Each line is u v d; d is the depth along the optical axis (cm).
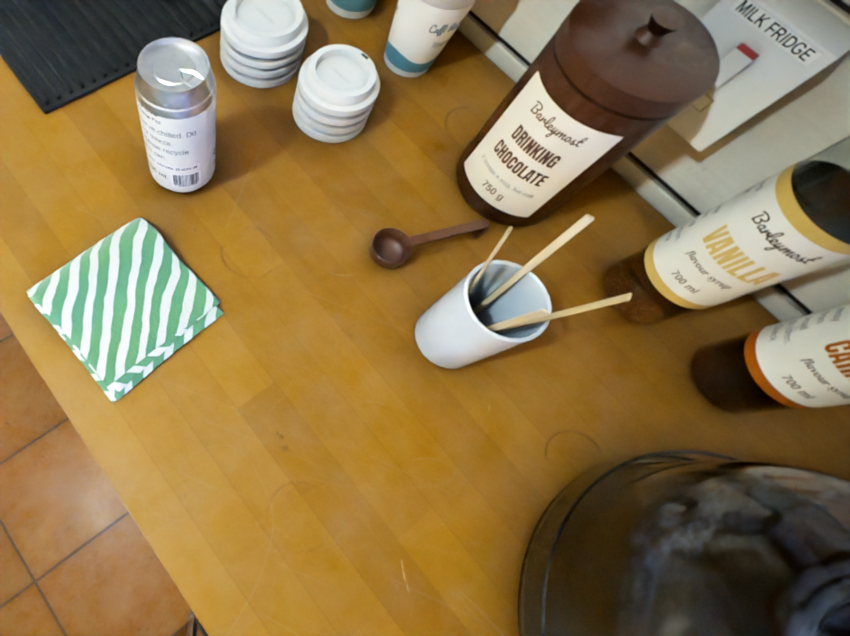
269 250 40.9
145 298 38.0
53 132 43.3
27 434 121.9
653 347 40.4
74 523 116.0
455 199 43.9
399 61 46.8
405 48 45.2
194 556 33.0
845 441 38.8
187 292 38.7
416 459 36.1
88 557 113.8
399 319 39.7
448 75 48.7
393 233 40.7
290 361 37.9
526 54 47.0
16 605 109.7
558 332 40.2
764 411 36.2
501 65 49.7
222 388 36.8
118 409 35.8
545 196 38.4
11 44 45.8
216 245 40.8
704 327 41.3
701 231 33.2
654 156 43.1
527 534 34.9
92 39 46.1
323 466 35.5
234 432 35.8
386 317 39.6
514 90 36.3
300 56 45.8
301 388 37.2
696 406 38.9
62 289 36.2
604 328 40.6
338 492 34.9
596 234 43.6
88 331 37.0
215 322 38.5
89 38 46.1
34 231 40.1
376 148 45.1
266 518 34.0
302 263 40.7
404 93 47.5
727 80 33.5
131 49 46.0
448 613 32.9
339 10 49.8
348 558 33.6
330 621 32.2
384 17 50.7
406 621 32.5
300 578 32.9
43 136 43.1
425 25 42.2
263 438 35.8
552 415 37.9
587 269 42.4
